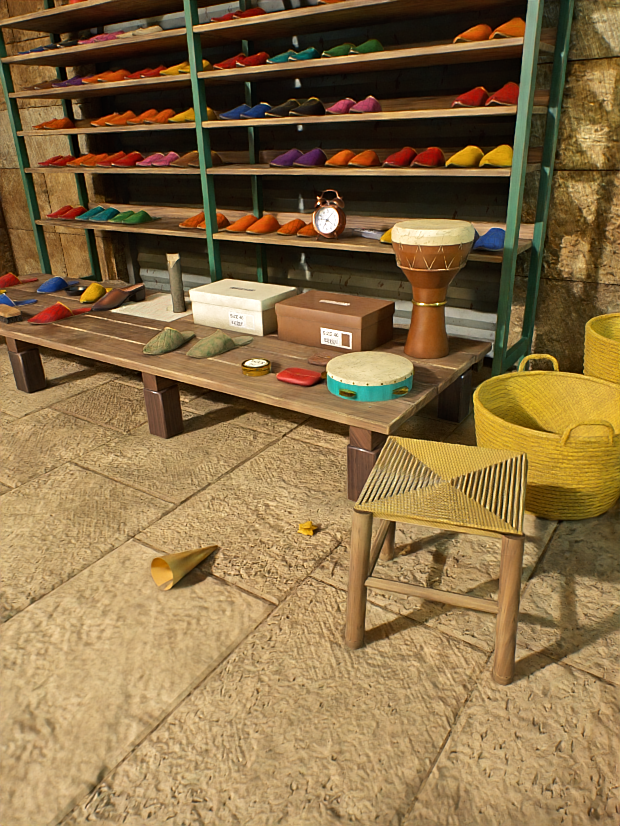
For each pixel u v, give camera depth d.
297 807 0.848
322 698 1.009
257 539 1.411
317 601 1.218
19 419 2.066
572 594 1.213
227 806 0.852
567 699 0.992
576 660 1.064
